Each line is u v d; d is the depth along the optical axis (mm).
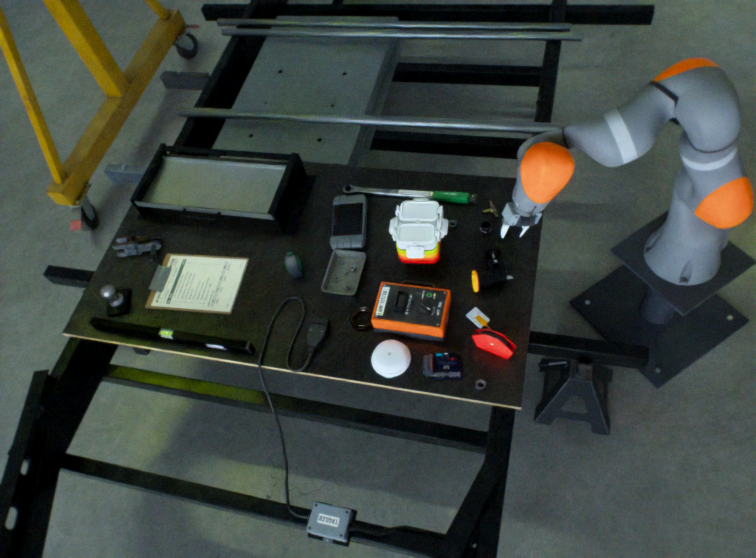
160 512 2317
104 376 2180
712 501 2037
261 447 2392
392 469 2265
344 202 2191
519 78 2682
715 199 1683
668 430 2182
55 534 2337
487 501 1627
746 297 2404
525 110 3143
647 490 2087
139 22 4167
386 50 2761
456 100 3264
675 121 1541
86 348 2157
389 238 2121
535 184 1566
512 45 3430
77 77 3935
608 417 2215
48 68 4043
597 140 1506
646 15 2755
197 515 2289
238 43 2911
